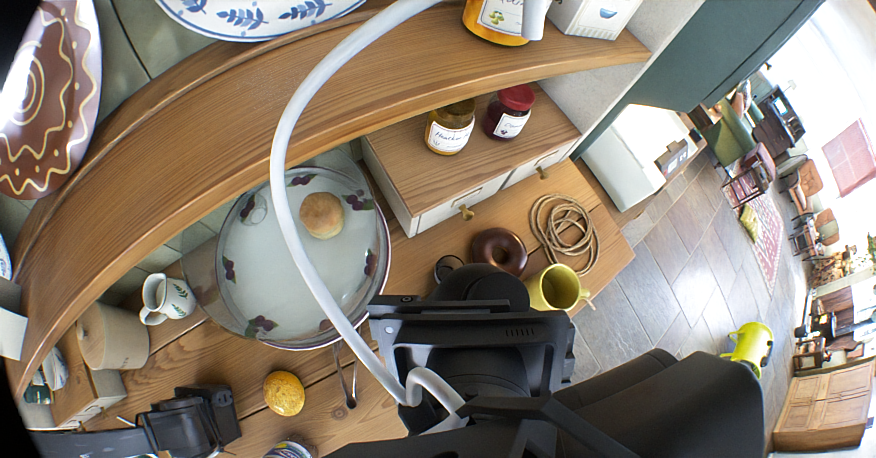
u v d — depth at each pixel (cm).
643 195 67.0
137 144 13.1
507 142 49.3
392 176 42.5
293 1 17.6
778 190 308.6
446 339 14.0
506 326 14.9
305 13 19.1
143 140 13.3
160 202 12.6
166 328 34.4
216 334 37.5
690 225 197.3
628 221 77.0
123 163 12.2
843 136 168.1
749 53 25.3
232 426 31.0
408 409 9.2
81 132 8.7
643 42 33.6
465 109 37.7
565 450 5.2
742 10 21.7
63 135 6.8
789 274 238.3
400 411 9.1
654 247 178.6
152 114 13.9
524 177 59.5
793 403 147.2
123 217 11.3
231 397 33.0
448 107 37.2
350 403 39.7
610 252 59.7
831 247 241.6
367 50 20.1
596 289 55.9
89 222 9.9
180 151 14.0
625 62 32.0
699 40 32.3
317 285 9.7
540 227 56.9
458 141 41.9
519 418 5.2
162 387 29.9
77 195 9.7
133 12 8.1
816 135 223.0
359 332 40.4
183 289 34.2
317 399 38.6
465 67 21.4
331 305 9.7
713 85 34.7
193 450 18.0
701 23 30.0
